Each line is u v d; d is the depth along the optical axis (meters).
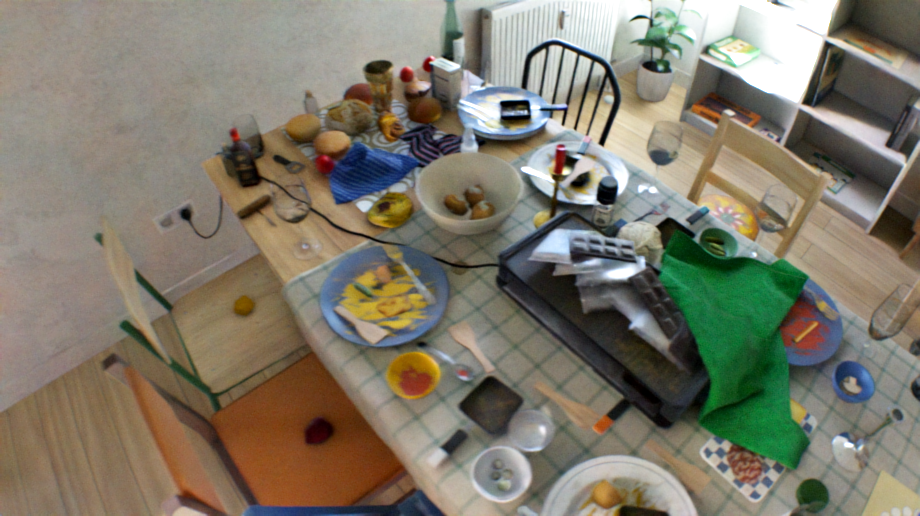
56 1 1.147
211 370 1.317
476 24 2.257
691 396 0.839
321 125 1.565
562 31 2.491
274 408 1.228
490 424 0.916
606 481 0.802
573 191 1.334
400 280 1.138
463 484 0.839
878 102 2.232
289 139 1.519
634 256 0.988
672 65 2.980
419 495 1.110
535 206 1.308
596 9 2.568
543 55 2.505
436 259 1.184
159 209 1.745
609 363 0.962
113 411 1.674
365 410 1.042
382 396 0.953
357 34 1.901
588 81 1.723
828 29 1.982
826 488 0.785
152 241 1.791
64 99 1.311
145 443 1.599
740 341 0.901
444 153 1.434
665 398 0.839
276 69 1.764
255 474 1.112
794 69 2.525
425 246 1.217
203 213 1.886
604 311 0.973
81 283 1.661
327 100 1.987
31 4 1.101
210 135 1.732
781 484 0.812
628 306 0.930
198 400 1.728
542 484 0.840
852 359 0.980
